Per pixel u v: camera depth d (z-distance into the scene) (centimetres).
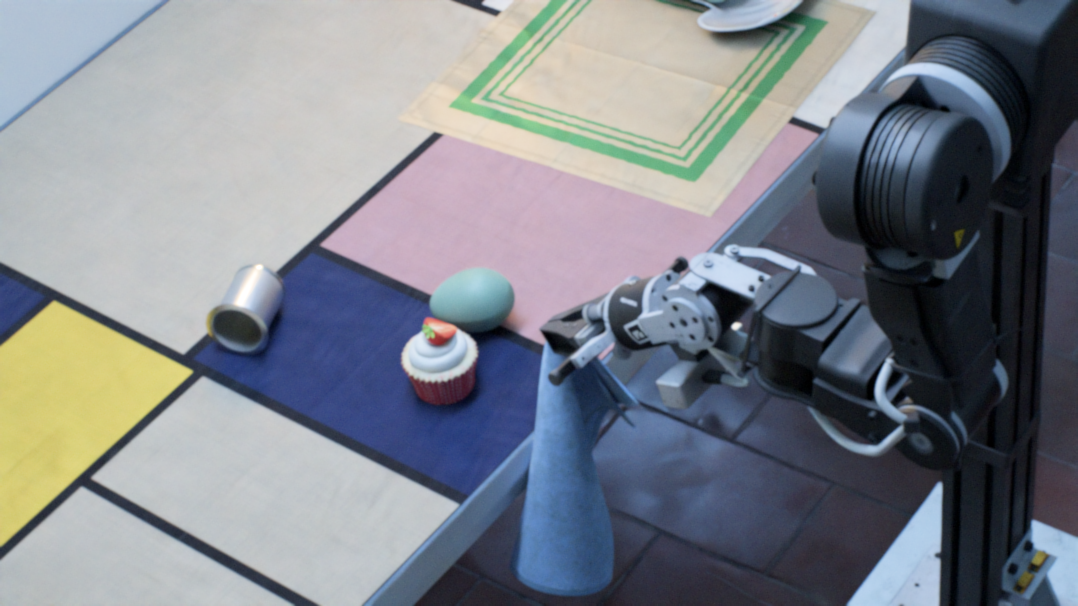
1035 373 194.2
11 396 223.3
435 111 248.2
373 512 207.6
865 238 163.9
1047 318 319.7
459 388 215.4
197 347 225.6
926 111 161.5
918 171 157.8
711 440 309.9
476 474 209.7
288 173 243.4
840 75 245.7
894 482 301.1
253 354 223.6
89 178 246.4
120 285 233.4
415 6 262.6
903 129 159.9
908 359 171.5
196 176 244.7
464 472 210.0
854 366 177.2
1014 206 170.7
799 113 241.8
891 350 178.1
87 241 238.9
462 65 253.5
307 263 232.8
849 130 161.2
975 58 165.2
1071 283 324.2
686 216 232.0
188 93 255.3
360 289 229.2
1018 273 182.0
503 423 214.0
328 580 202.4
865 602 226.4
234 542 206.7
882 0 254.6
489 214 235.3
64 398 222.3
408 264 231.1
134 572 205.3
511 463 210.8
